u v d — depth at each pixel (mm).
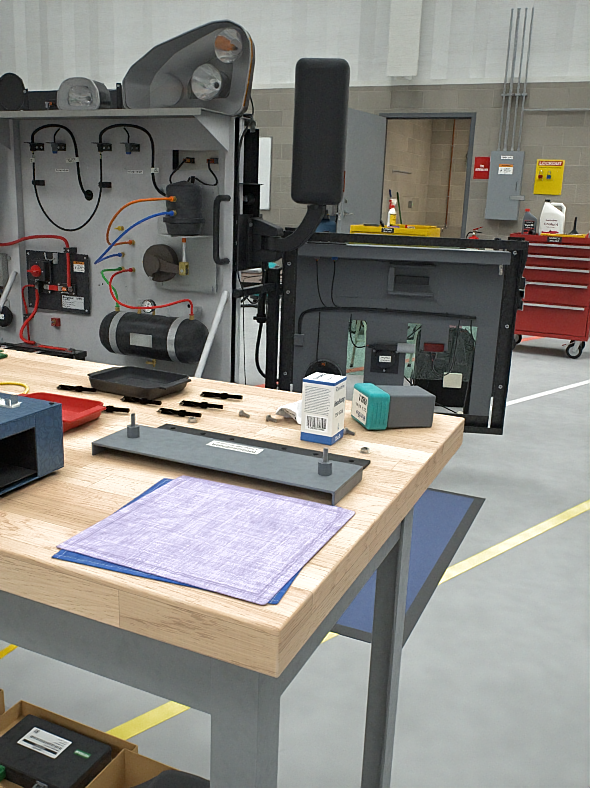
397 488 860
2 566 686
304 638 625
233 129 2836
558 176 8467
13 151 3291
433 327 3322
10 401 851
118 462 909
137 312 3090
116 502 793
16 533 713
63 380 1285
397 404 1070
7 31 11298
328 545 713
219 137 2786
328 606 672
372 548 777
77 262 3301
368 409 1059
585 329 5910
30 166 3319
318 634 831
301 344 3390
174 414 1109
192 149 2970
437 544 2670
